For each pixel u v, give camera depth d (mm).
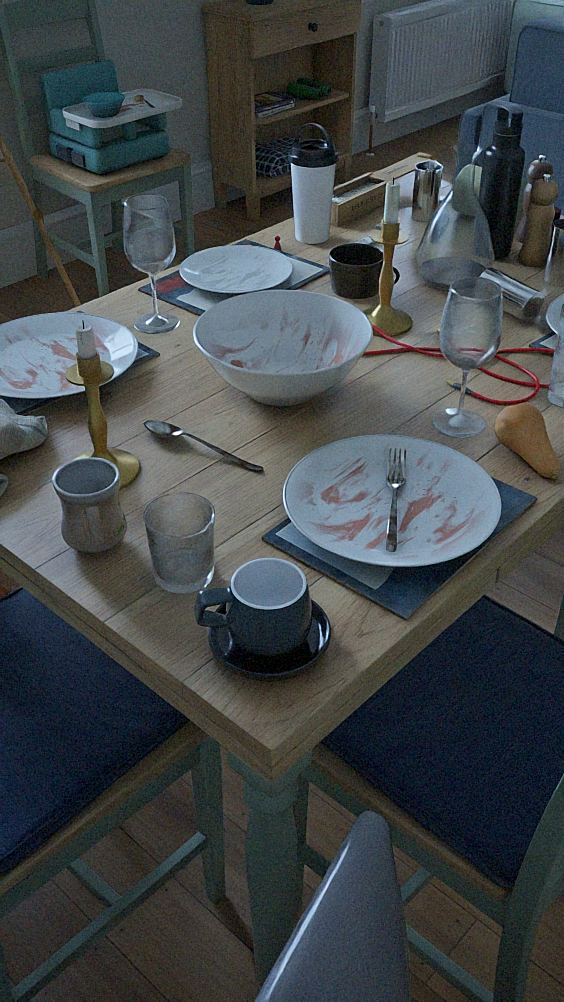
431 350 1557
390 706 1321
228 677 1010
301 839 1486
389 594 1102
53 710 1322
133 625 1071
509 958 1198
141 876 1661
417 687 1350
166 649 1042
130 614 1085
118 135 3110
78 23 3305
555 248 1710
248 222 3972
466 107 5167
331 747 1292
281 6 3585
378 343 1580
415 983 1515
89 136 3002
